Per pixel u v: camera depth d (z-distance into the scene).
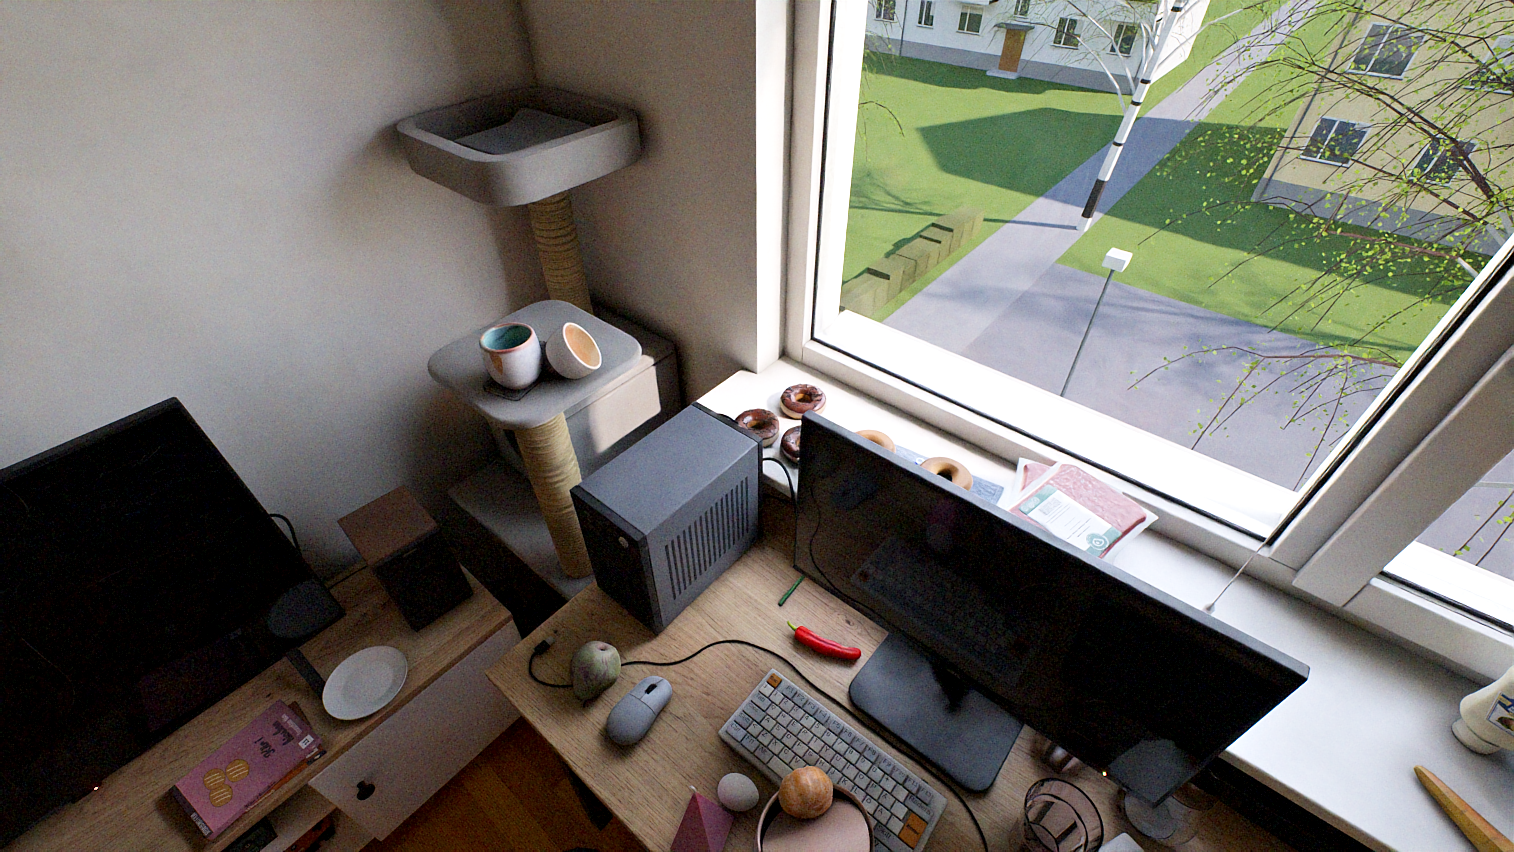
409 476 1.526
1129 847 0.812
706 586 1.110
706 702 0.976
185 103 0.954
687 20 1.023
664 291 1.443
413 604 1.291
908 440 1.224
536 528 1.494
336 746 1.175
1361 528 0.838
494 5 1.221
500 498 1.563
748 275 1.239
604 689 0.960
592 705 0.974
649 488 0.955
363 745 1.216
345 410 1.339
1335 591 0.901
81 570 0.924
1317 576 0.906
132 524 0.947
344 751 1.185
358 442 1.391
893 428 1.250
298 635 1.238
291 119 1.059
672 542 0.956
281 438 1.265
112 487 0.909
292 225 1.125
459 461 1.618
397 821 1.388
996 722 0.940
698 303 1.386
